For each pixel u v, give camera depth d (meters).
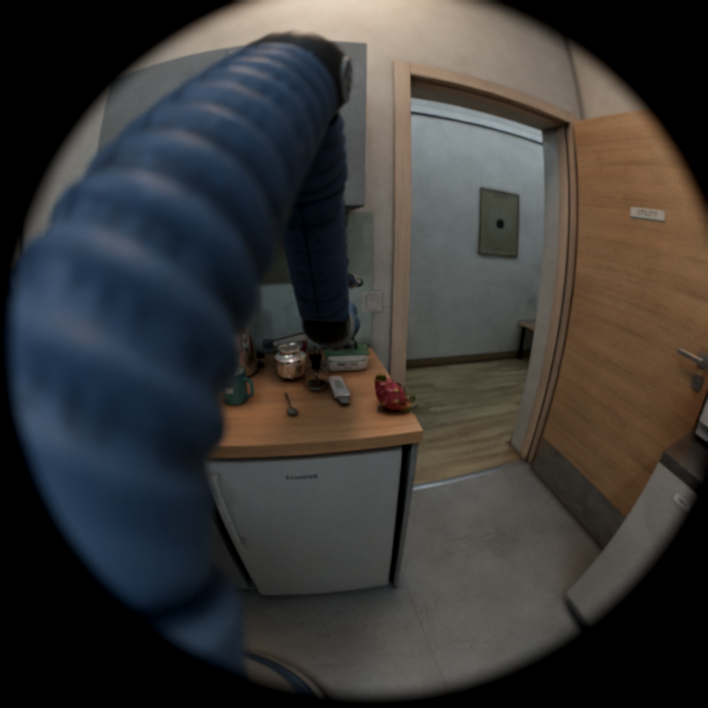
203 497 0.074
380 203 1.218
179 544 0.059
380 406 0.931
